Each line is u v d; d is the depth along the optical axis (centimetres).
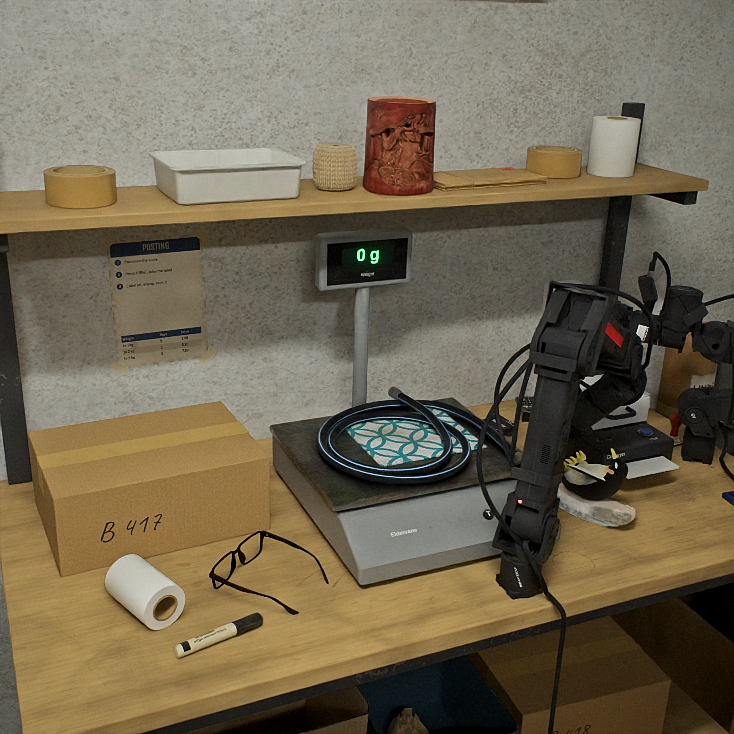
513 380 132.4
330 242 161.4
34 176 153.5
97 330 166.7
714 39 199.1
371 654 126.6
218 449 151.4
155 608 127.4
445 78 177.0
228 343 178.0
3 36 144.7
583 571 146.1
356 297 168.9
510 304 201.8
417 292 191.1
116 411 173.6
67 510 136.9
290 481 163.4
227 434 156.6
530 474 136.0
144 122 157.5
